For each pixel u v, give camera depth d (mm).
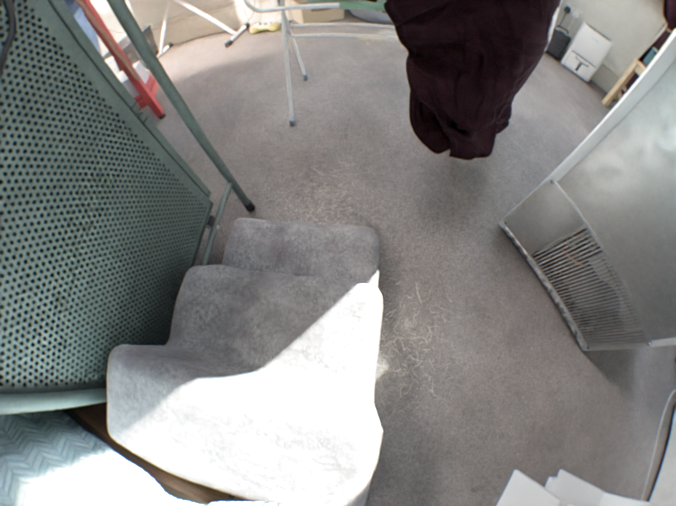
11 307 110
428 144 525
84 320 211
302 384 272
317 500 166
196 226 474
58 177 157
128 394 200
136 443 182
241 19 1097
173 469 177
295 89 837
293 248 499
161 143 314
